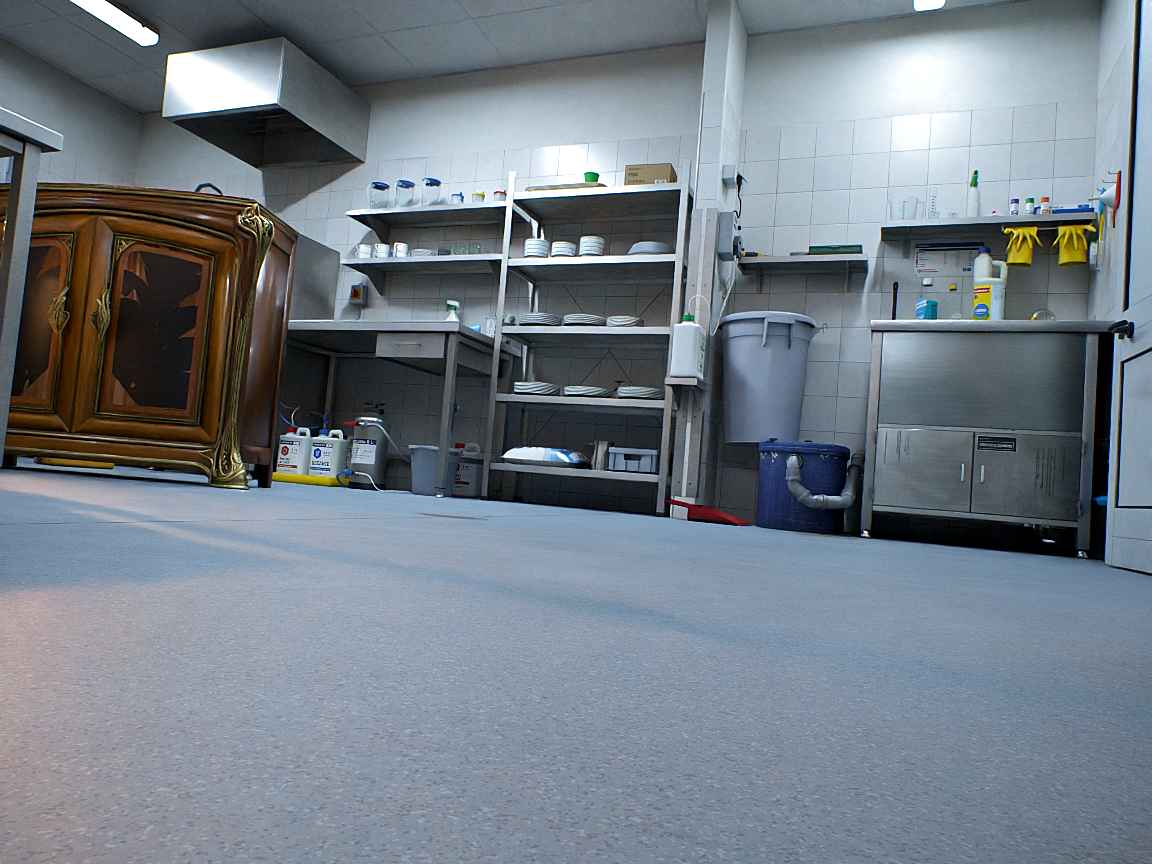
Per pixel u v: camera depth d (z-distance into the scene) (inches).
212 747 13.20
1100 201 131.01
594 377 176.40
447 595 31.80
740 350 148.83
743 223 167.18
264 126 216.25
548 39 177.78
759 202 166.33
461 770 13.10
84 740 13.04
